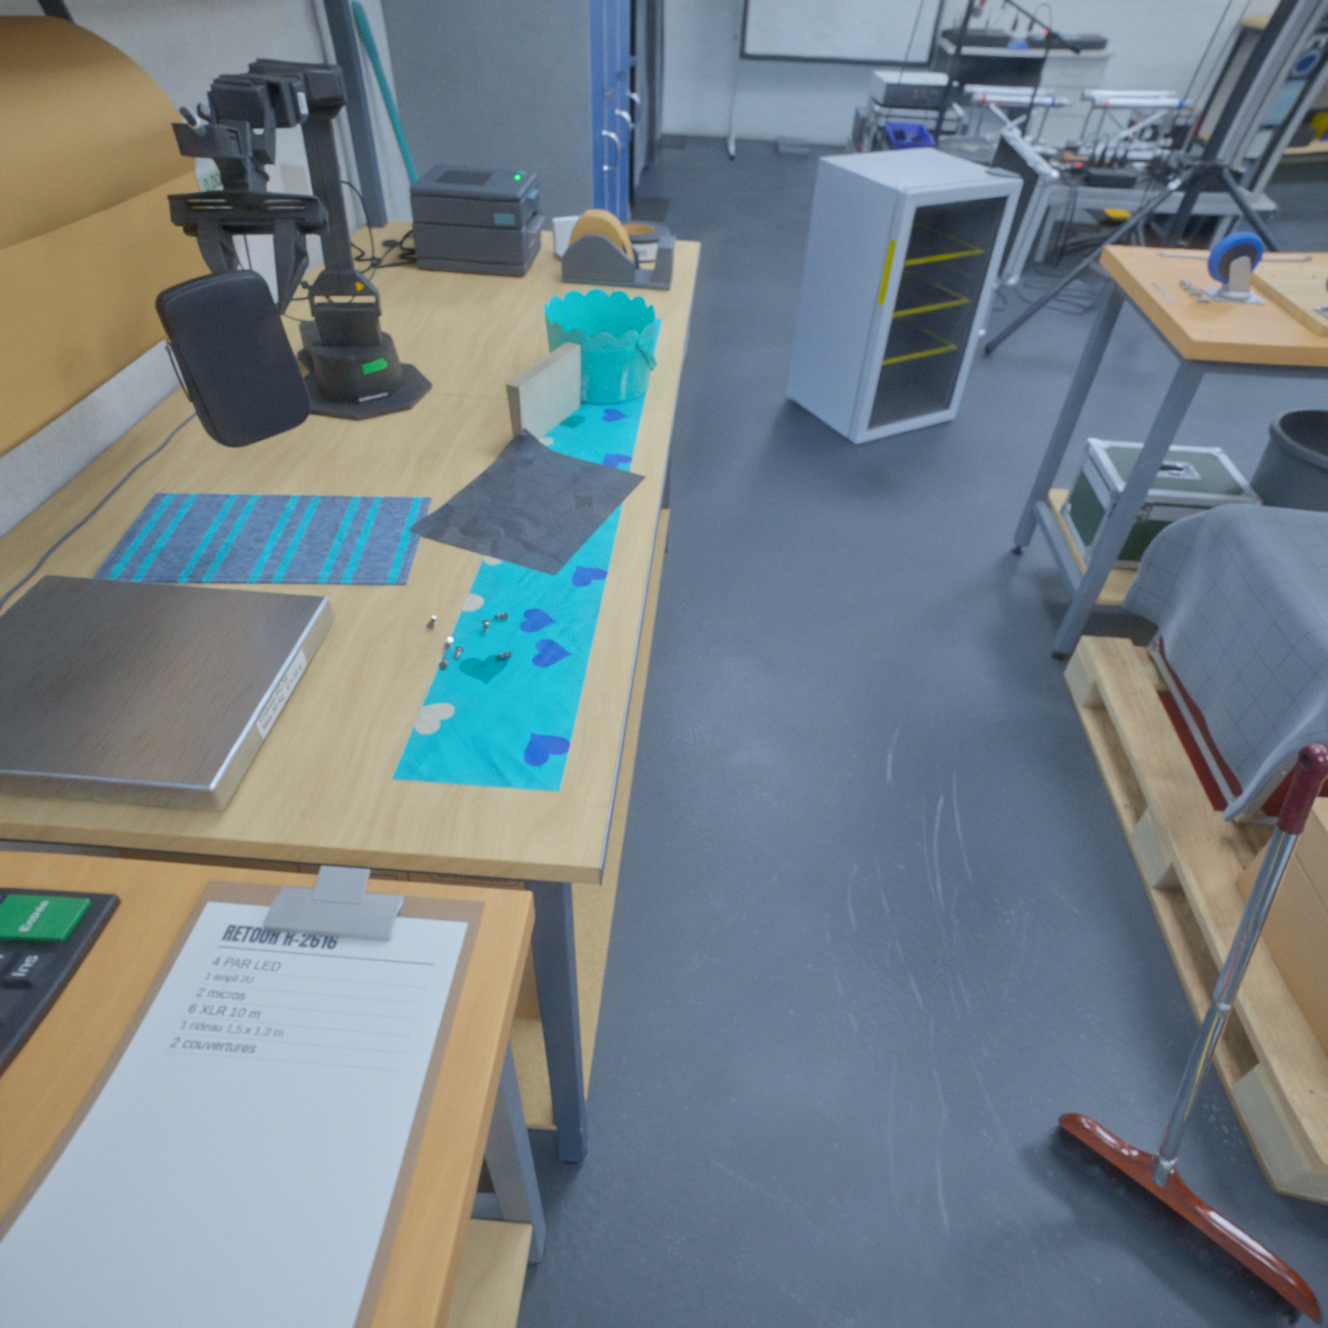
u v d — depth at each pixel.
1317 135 6.474
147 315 1.019
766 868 1.814
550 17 2.121
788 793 1.966
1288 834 0.899
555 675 0.955
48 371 0.878
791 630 2.400
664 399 1.477
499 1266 1.098
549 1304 1.250
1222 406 3.610
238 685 0.859
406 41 2.174
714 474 3.016
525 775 0.847
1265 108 5.457
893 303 2.871
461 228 1.805
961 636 2.416
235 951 0.675
